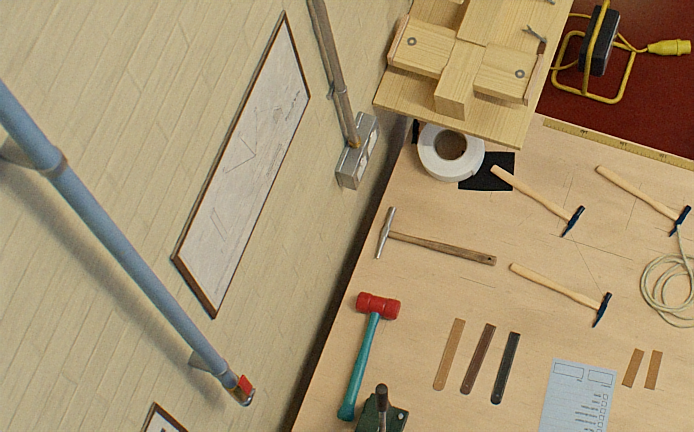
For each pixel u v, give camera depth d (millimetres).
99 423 1877
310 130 2515
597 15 4023
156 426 2109
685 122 4160
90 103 1550
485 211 3120
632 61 4228
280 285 2630
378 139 3114
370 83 2875
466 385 2949
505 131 2910
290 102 2313
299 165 2511
